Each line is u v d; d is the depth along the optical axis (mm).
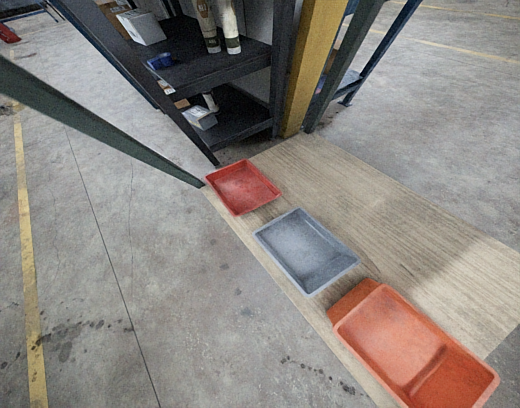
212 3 551
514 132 773
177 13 674
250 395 435
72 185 860
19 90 133
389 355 294
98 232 712
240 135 681
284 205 460
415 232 394
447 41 1235
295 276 363
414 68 1102
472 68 1044
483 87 947
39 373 495
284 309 519
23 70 136
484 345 292
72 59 1751
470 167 704
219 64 428
